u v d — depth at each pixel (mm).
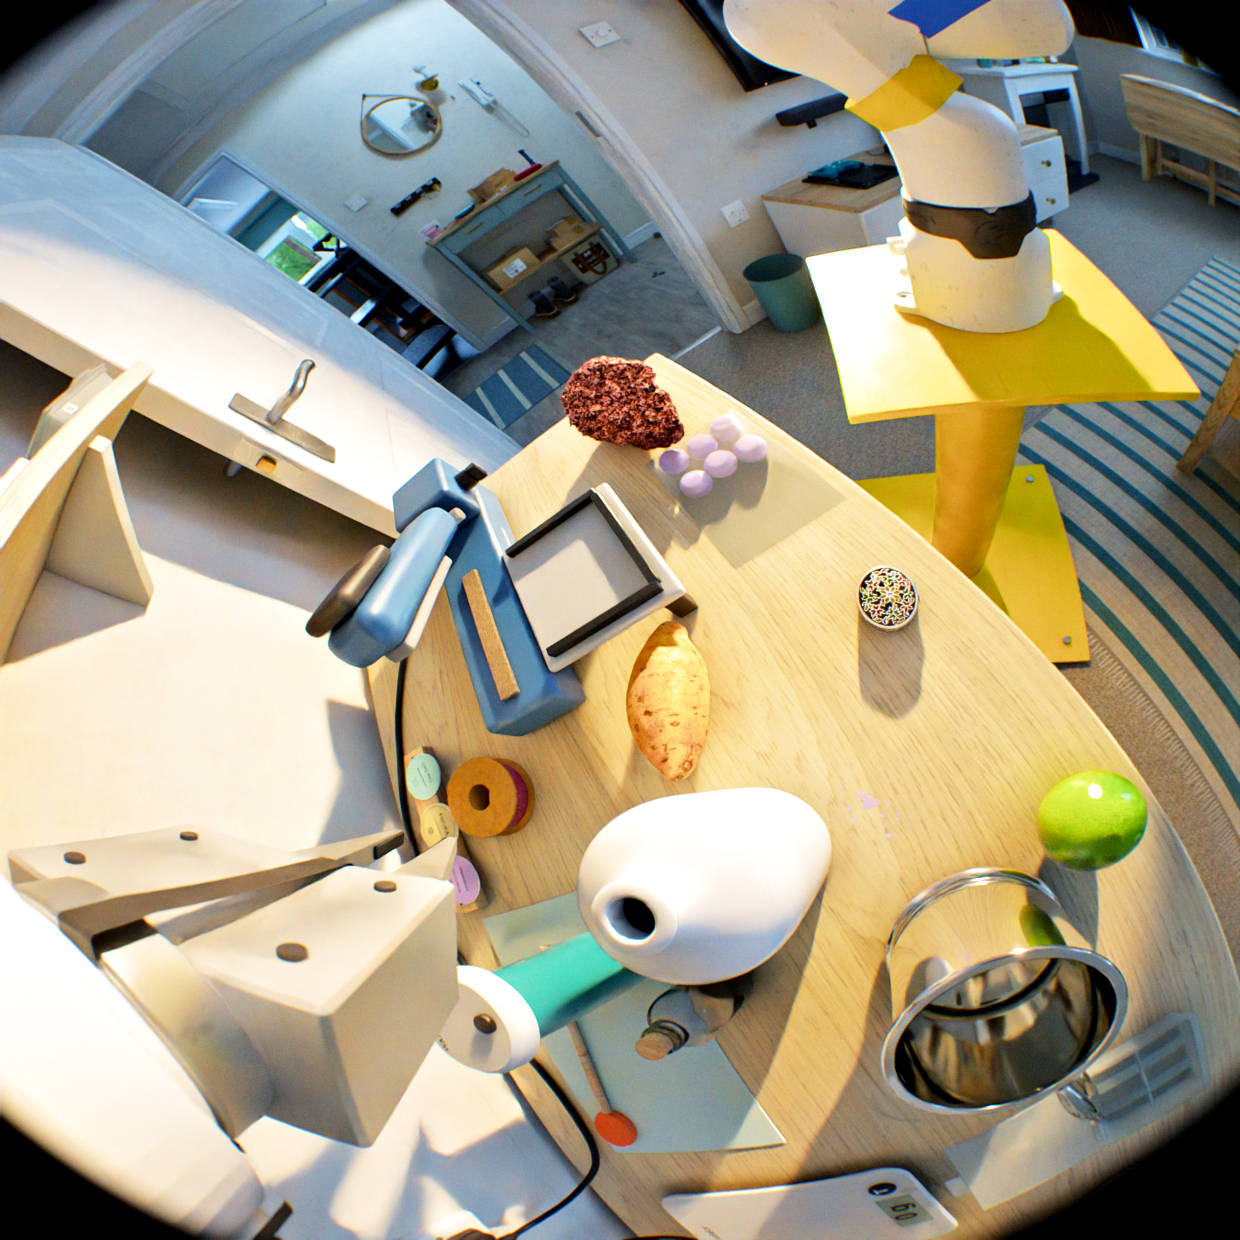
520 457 523
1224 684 467
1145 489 686
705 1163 129
